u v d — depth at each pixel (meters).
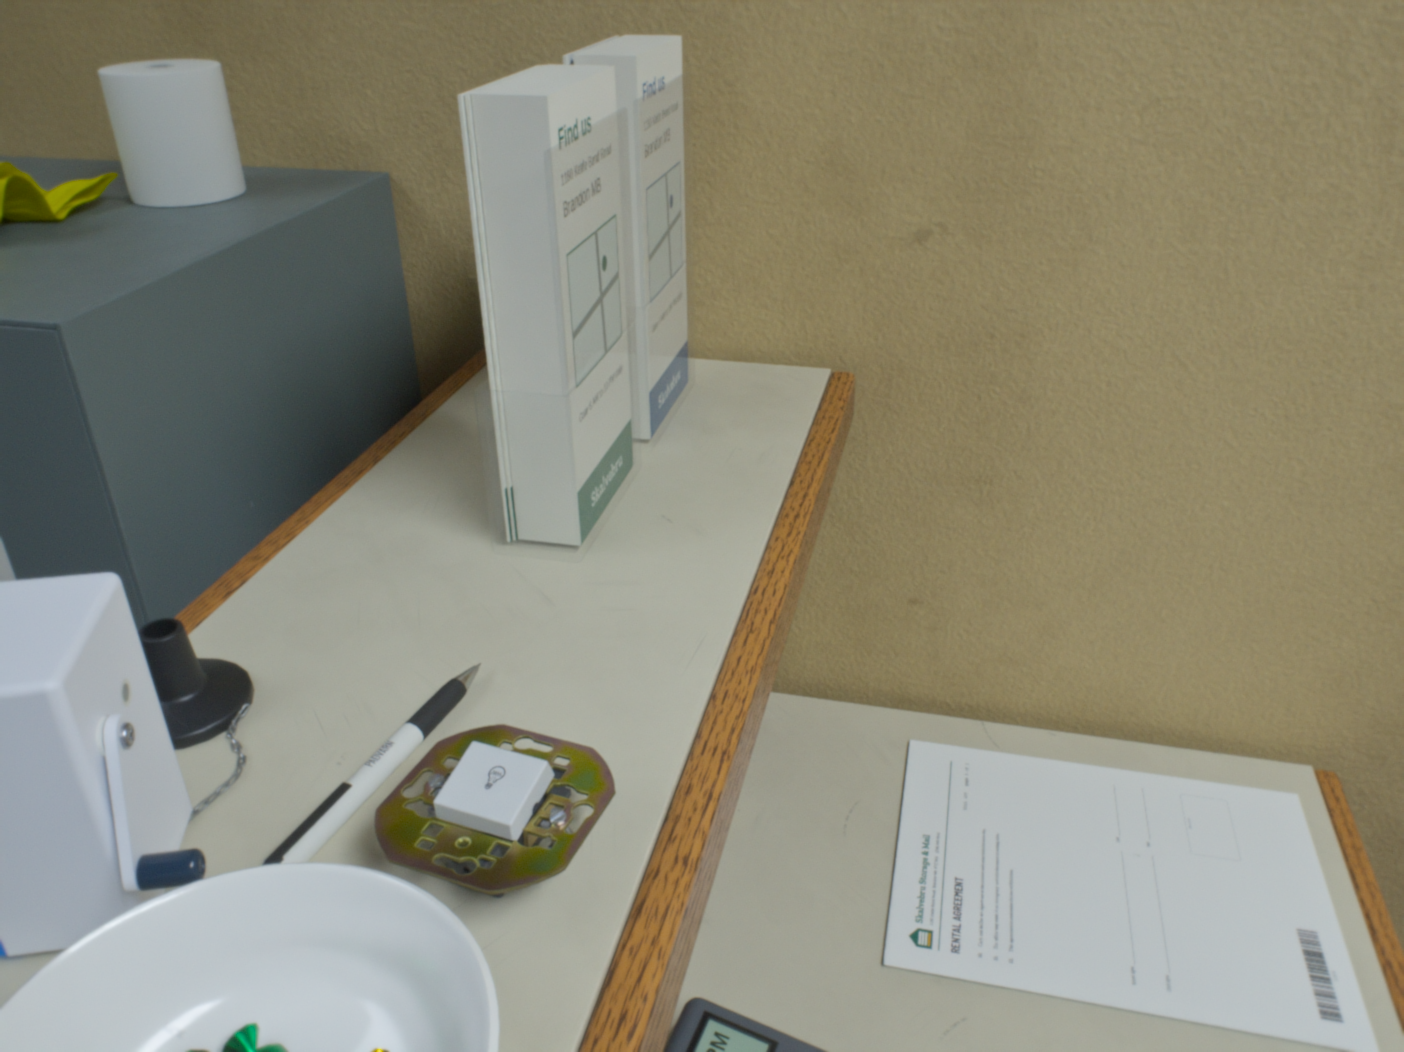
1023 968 0.692
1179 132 0.679
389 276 0.825
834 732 0.893
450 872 0.356
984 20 0.674
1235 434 0.758
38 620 0.338
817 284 0.776
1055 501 0.812
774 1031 0.612
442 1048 0.305
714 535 0.587
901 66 0.697
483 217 0.499
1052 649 0.871
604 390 0.583
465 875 0.355
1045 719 0.904
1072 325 0.749
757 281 0.785
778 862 0.775
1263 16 0.640
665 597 0.536
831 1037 0.656
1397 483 0.749
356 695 0.474
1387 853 0.889
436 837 0.369
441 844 0.366
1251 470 0.767
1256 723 0.860
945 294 0.759
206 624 0.521
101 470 0.568
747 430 0.701
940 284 0.756
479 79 0.763
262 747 0.445
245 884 0.321
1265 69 0.653
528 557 0.570
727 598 0.535
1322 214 0.682
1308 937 0.709
